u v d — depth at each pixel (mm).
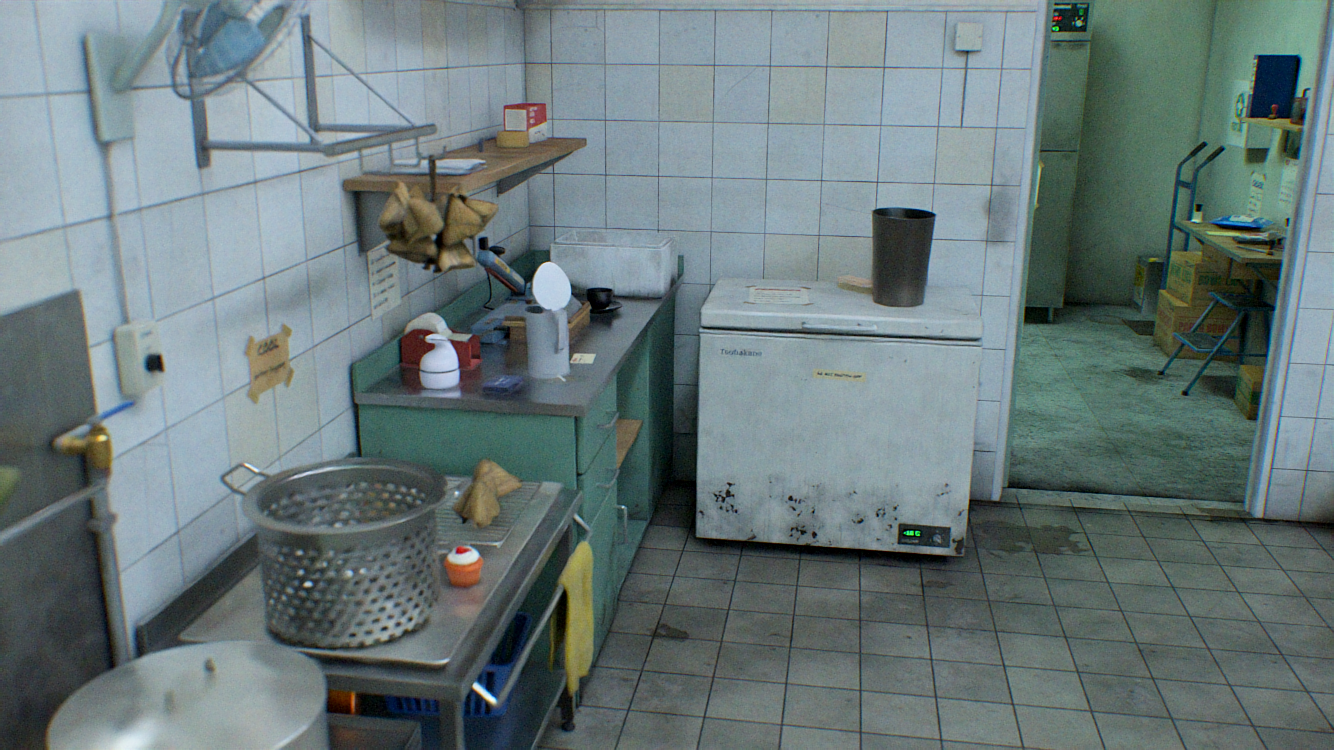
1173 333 6077
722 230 4317
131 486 2006
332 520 2302
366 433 2912
